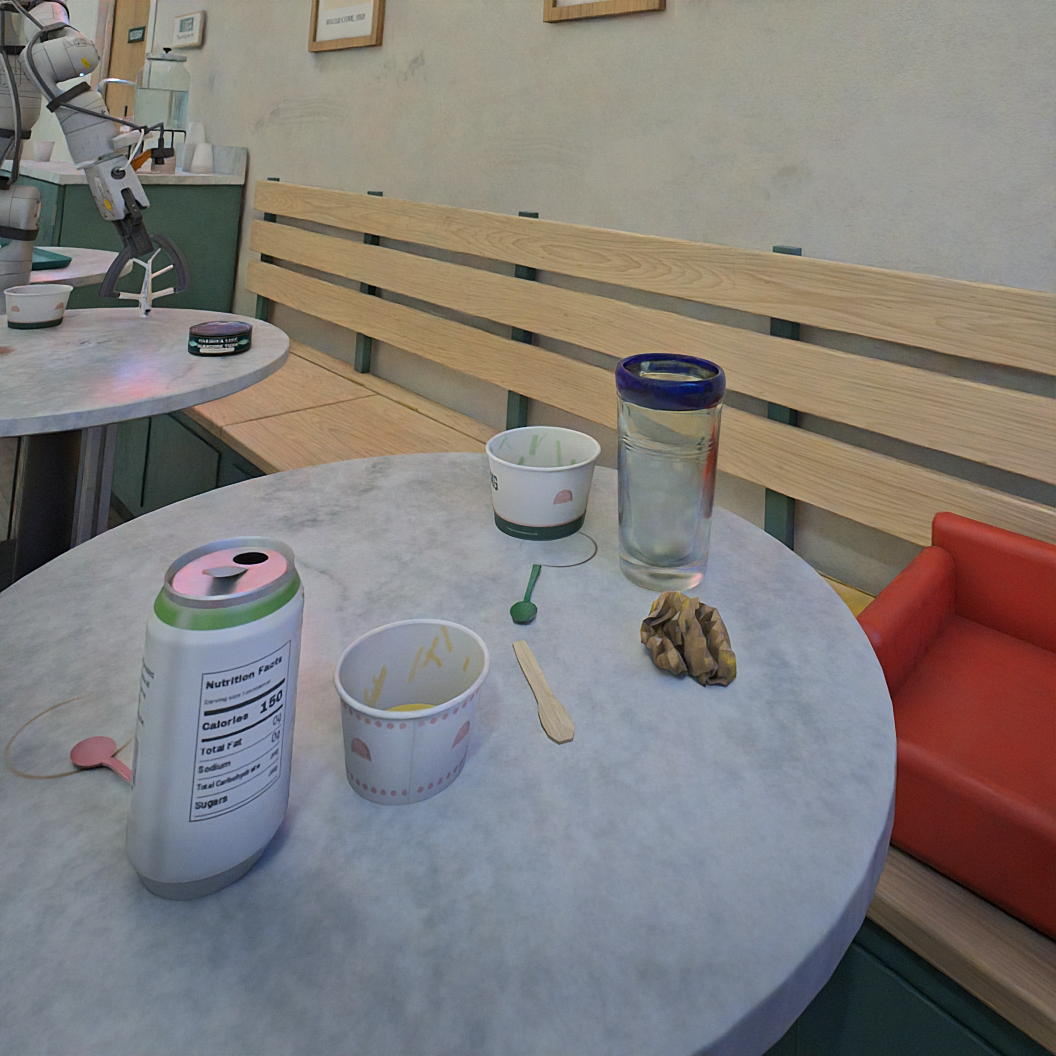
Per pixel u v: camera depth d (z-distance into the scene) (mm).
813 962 330
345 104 2414
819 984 333
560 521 661
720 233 1429
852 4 1296
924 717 768
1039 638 890
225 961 313
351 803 390
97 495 1431
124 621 524
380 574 596
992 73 1136
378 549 632
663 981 313
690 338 1370
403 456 820
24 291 1306
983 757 719
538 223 1665
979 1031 642
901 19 1237
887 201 1223
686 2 1536
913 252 1188
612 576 608
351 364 2244
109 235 2532
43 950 313
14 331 1235
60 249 2061
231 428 1687
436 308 1994
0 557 1511
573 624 545
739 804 400
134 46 4162
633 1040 292
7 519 2165
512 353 1681
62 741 420
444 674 453
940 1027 656
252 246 2609
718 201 1439
